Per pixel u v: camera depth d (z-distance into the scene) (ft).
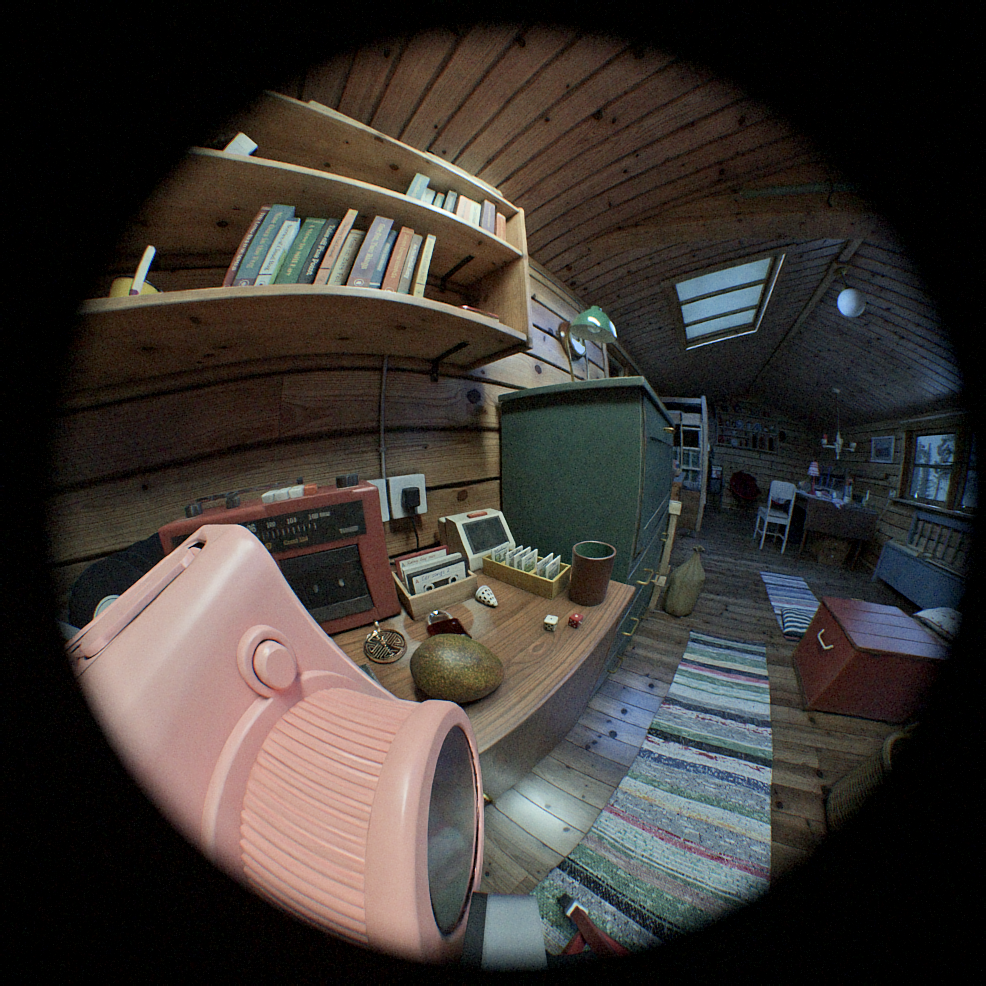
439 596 1.062
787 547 4.422
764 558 4.444
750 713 0.830
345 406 1.218
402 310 0.817
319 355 0.975
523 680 0.666
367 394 1.316
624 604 1.065
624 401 1.364
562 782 1.041
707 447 7.164
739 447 9.781
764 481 8.598
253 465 0.778
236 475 0.681
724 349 4.238
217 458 0.552
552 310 2.635
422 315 0.911
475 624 0.992
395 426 1.524
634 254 1.808
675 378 7.135
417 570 1.080
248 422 0.700
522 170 0.635
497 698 0.584
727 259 1.124
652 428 1.564
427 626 0.948
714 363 5.374
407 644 0.810
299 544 0.636
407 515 1.575
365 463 1.398
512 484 2.185
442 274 1.376
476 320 1.063
